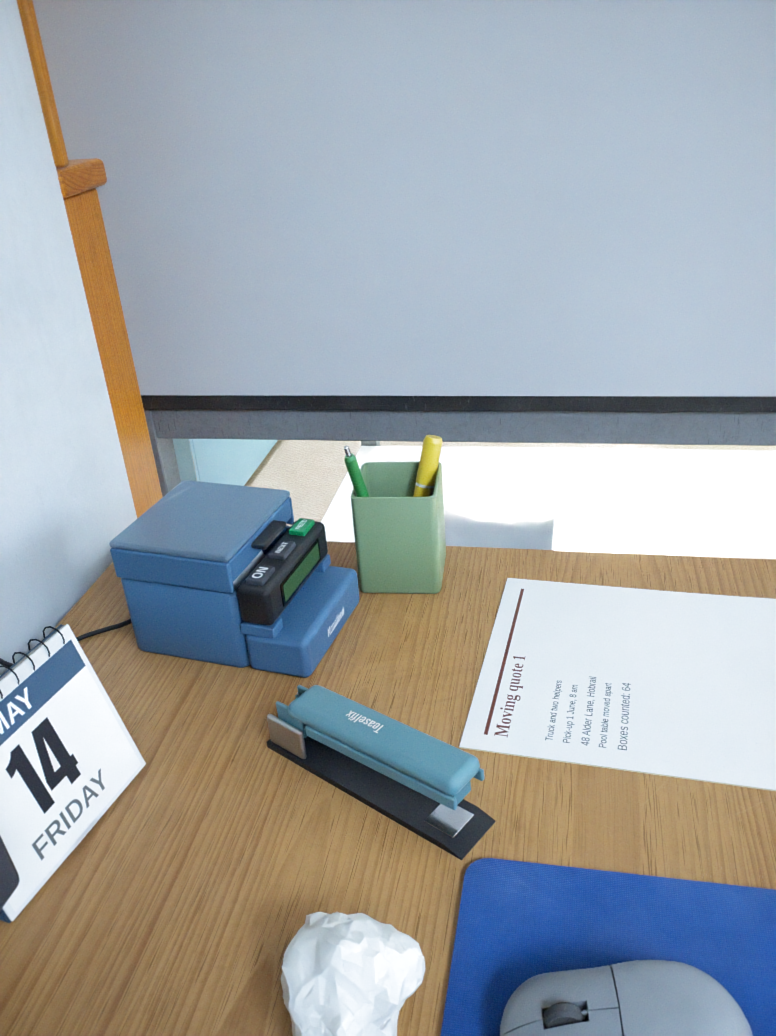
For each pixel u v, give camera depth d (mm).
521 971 457
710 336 894
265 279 953
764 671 653
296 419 1044
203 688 684
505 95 825
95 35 867
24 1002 465
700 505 1924
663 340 904
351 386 993
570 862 519
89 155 925
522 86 818
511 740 608
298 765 604
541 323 919
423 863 525
